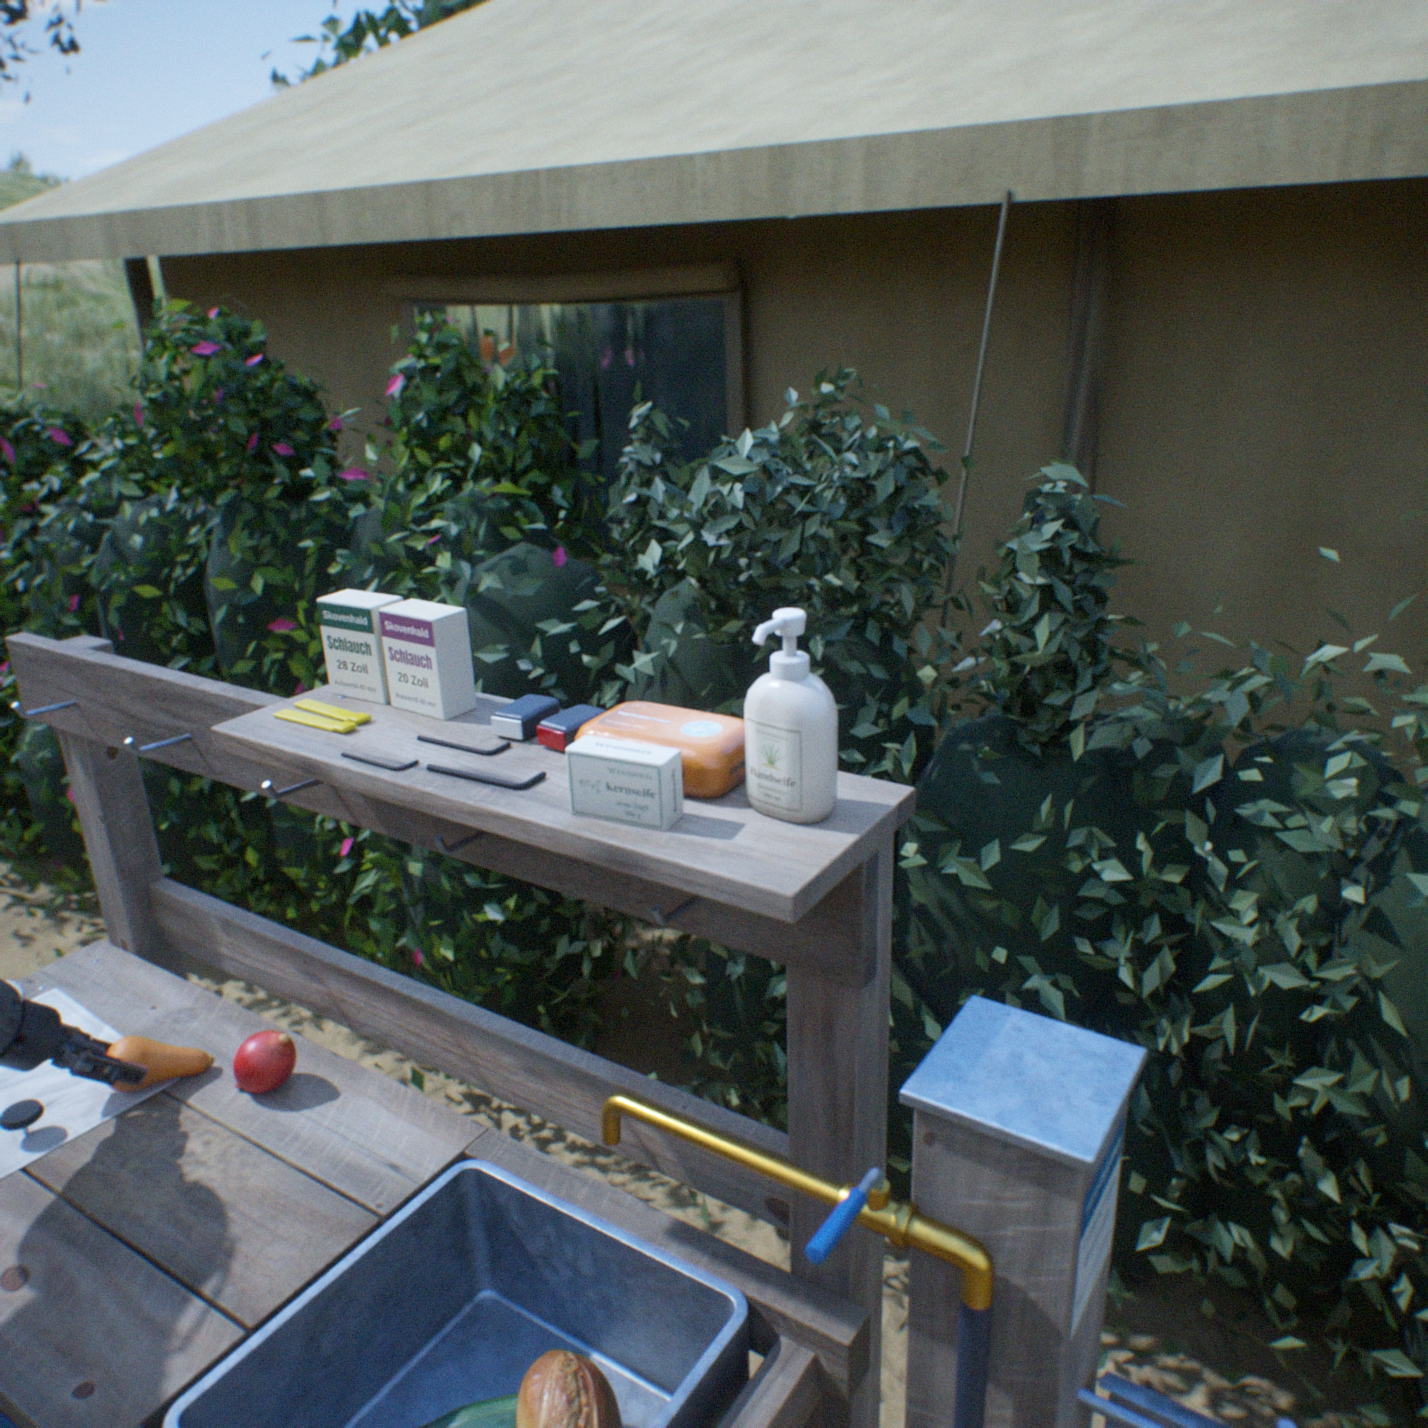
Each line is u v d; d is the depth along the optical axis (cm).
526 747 108.5
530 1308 132.3
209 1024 156.6
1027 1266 81.3
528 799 97.6
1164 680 157.7
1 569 337.4
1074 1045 85.7
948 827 182.1
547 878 112.3
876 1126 108.6
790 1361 108.9
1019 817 179.1
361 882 241.6
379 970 149.4
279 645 269.6
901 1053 202.6
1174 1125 188.1
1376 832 159.7
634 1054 283.7
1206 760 170.7
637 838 90.2
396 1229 121.7
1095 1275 86.8
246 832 309.9
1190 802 180.6
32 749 317.5
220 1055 150.2
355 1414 121.1
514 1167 129.5
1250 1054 173.7
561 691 216.3
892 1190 221.6
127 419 330.9
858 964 94.4
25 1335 110.7
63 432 323.8
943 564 210.7
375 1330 121.6
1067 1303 80.5
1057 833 177.9
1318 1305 194.5
